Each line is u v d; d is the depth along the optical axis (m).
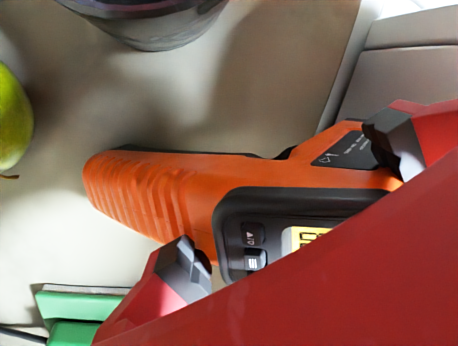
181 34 0.109
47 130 0.161
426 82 0.143
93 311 0.191
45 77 0.150
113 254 0.197
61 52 0.147
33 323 0.209
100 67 0.154
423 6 0.234
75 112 0.160
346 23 0.166
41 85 0.151
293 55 0.169
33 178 0.169
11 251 0.184
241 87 0.171
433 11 0.141
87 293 0.195
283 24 0.161
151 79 0.162
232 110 0.175
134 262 0.201
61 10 0.138
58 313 0.187
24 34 0.139
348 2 0.161
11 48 0.140
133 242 0.196
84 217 0.184
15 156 0.120
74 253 0.192
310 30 0.165
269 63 0.169
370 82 0.197
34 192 0.172
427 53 0.144
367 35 0.228
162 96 0.166
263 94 0.175
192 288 0.084
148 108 0.167
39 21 0.138
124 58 0.155
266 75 0.171
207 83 0.167
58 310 0.186
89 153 0.170
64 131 0.163
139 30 0.085
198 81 0.166
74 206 0.180
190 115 0.172
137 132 0.171
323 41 0.168
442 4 0.228
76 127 0.164
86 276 0.200
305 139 0.189
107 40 0.150
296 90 0.177
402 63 0.165
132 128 0.170
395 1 0.219
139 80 0.161
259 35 0.162
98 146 0.170
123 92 0.161
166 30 0.091
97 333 0.067
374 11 0.221
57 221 0.182
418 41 0.154
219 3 0.085
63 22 0.141
